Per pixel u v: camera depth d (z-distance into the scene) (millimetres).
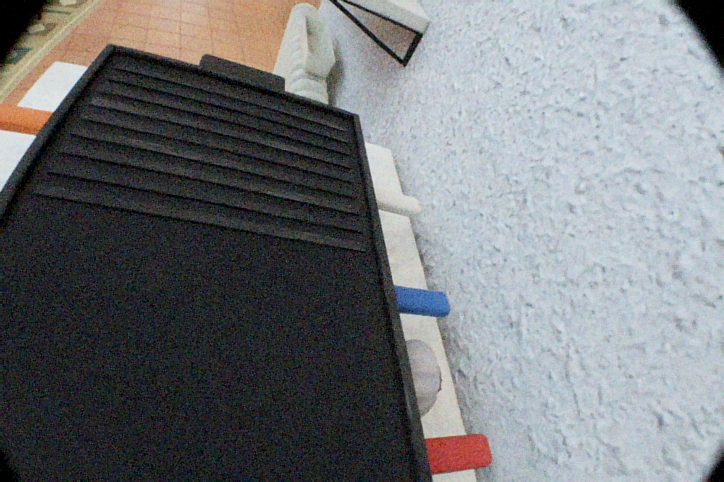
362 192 289
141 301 167
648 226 212
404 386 194
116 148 212
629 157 229
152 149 221
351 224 259
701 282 179
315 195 263
